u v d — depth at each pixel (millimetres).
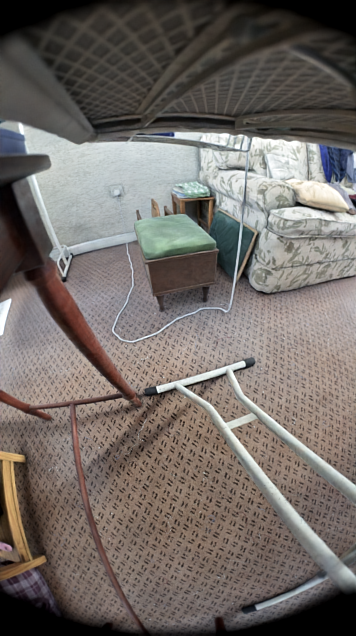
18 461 412
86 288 1109
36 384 679
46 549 203
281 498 162
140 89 92
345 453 417
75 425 455
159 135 279
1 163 65
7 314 995
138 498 401
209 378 681
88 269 1260
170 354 776
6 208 120
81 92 75
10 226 129
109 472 460
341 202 631
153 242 707
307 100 79
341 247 843
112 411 615
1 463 346
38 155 112
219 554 245
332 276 1022
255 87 80
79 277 1200
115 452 511
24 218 136
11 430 523
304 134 175
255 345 781
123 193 1202
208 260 764
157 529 324
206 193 1056
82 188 1090
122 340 827
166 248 684
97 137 205
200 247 708
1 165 65
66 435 541
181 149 1046
